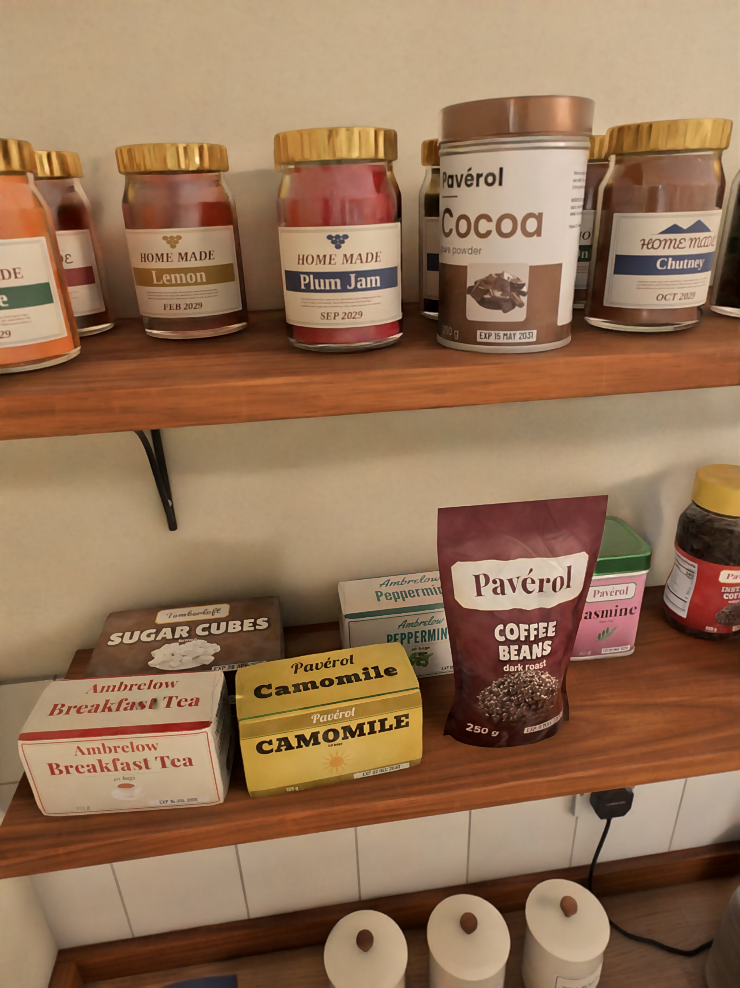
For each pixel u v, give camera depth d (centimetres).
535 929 77.1
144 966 85.2
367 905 87.8
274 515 62.9
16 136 47.2
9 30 44.6
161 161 38.4
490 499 65.6
